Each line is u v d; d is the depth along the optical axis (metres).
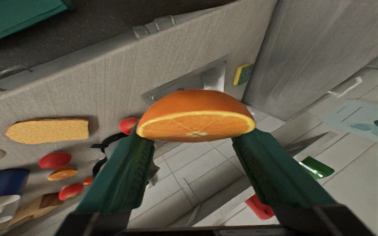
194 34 0.261
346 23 0.255
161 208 0.479
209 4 0.870
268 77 0.490
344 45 0.279
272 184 0.050
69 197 0.466
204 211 0.340
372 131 0.479
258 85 0.561
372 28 0.236
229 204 0.291
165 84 0.329
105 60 0.217
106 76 0.239
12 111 0.208
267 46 0.409
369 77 0.662
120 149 0.062
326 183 0.408
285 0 0.300
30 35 0.586
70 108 0.254
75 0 0.571
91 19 0.644
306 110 0.621
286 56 0.386
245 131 0.065
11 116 0.213
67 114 0.261
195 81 0.555
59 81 0.208
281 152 0.056
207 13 0.245
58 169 0.372
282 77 0.446
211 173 0.523
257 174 0.062
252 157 0.065
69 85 0.220
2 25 0.463
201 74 0.538
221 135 0.074
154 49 0.245
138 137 0.070
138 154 0.060
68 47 0.684
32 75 0.390
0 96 0.188
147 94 0.325
